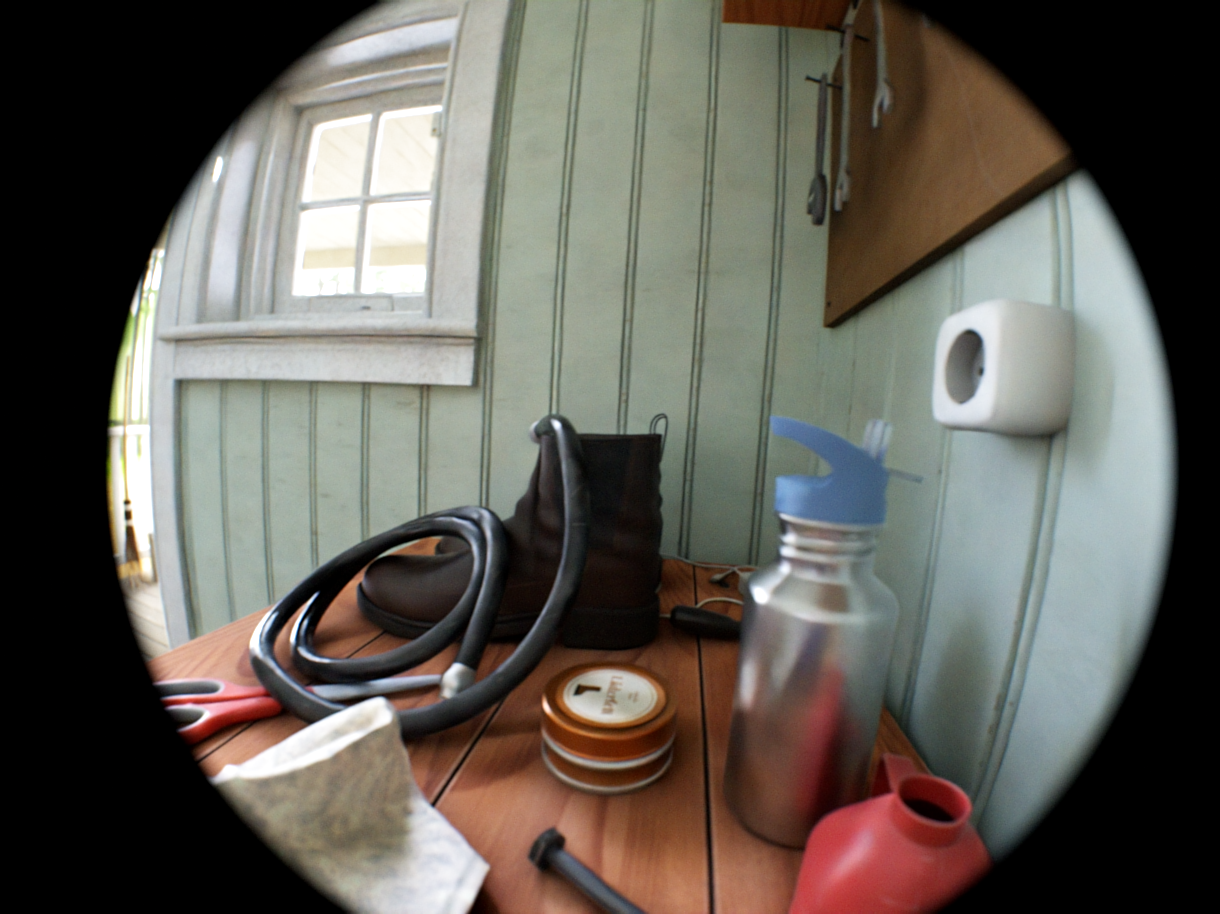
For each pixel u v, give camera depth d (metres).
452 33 0.714
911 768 0.182
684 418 0.698
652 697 0.269
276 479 0.772
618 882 0.181
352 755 0.166
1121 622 0.159
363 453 0.755
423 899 0.138
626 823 0.215
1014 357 0.202
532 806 0.222
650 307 0.689
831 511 0.197
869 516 0.196
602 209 0.683
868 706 0.195
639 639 0.403
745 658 0.220
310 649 0.317
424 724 0.256
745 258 0.670
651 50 0.654
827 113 0.640
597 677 0.288
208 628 0.819
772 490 0.697
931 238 0.318
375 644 0.371
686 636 0.435
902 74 0.349
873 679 0.194
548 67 0.669
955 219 0.284
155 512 0.797
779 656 0.200
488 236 0.702
